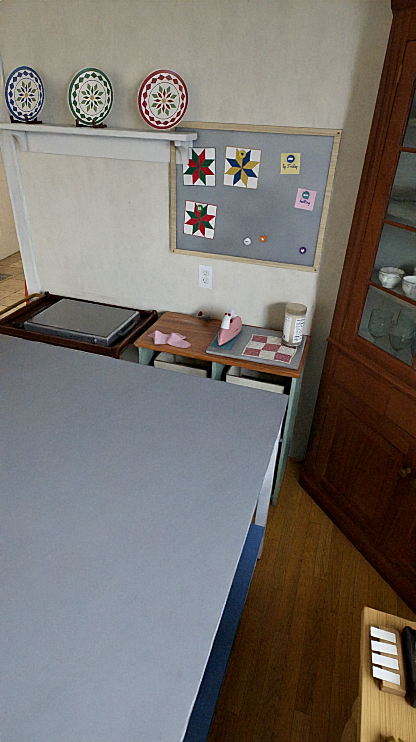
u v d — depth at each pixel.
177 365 2.048
